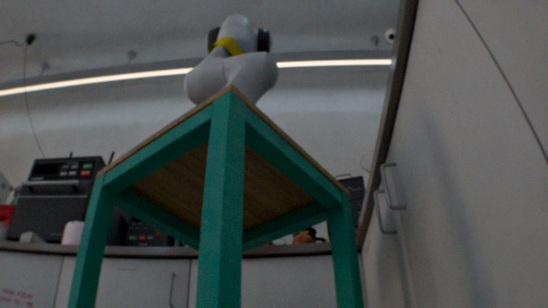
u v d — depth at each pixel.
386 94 0.793
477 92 0.436
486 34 0.396
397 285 0.819
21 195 1.747
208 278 0.473
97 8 2.675
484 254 0.426
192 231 0.973
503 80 0.371
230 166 0.575
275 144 0.718
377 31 2.922
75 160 1.901
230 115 0.630
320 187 0.810
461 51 0.469
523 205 0.343
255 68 1.023
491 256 0.408
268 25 2.879
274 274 1.225
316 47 3.035
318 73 3.222
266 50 1.342
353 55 2.810
